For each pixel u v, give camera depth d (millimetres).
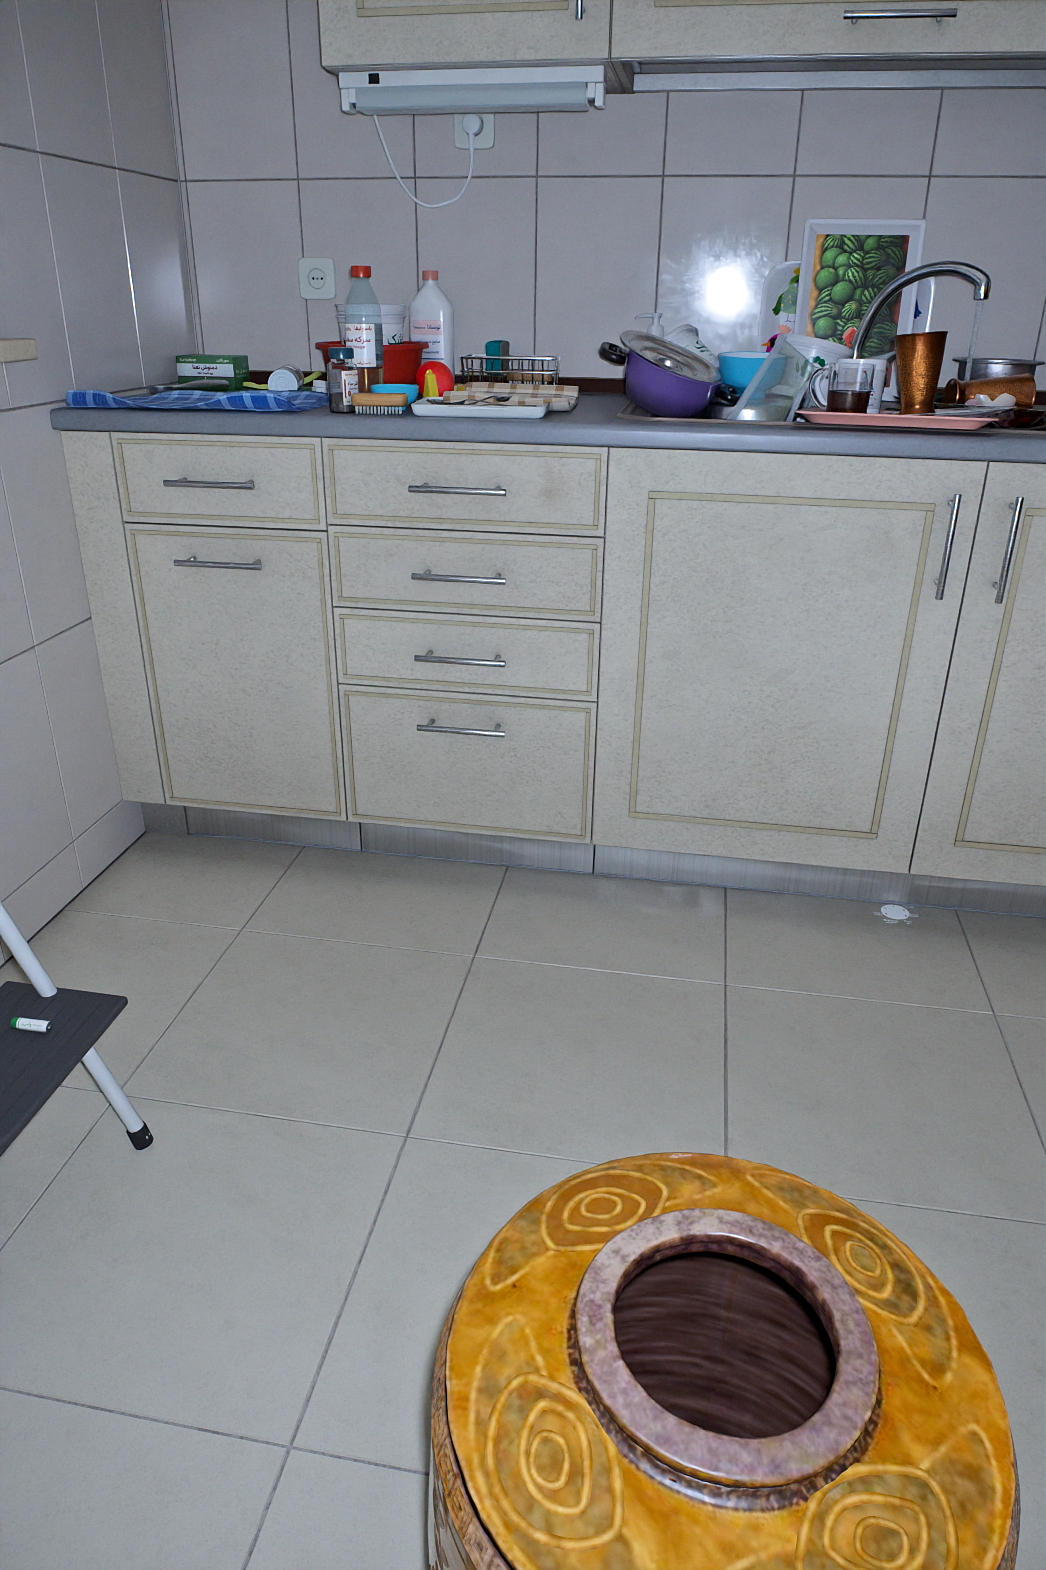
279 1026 1679
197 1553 967
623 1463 607
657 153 2000
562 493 1739
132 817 2218
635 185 2030
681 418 1701
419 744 1988
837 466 1644
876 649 1756
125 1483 1024
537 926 1953
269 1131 1467
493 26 1681
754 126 1952
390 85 1787
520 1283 720
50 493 1841
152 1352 1155
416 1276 1251
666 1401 975
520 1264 734
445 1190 1374
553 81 1742
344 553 1852
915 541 1671
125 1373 1131
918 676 1763
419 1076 1575
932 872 1912
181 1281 1240
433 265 2157
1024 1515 1003
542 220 2085
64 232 1811
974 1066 1605
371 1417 1091
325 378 2284
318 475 1800
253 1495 1016
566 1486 598
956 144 1907
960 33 1576
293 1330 1183
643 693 1864
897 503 1649
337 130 2080
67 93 1781
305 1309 1208
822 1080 1574
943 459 1617
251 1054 1616
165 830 2268
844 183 1966
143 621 1979
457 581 1793
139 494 1873
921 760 1825
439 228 2125
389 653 1919
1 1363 1139
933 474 1624
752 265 2053
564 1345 674
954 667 1746
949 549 1625
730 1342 943
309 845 2221
